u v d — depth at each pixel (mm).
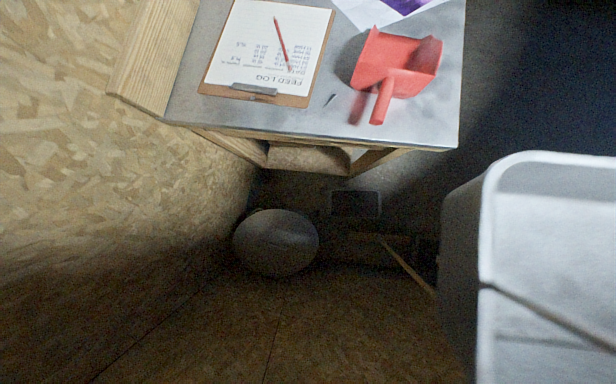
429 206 1226
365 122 362
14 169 218
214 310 584
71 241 283
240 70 374
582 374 140
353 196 1015
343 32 393
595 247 179
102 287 341
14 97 209
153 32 313
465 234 137
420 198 1234
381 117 293
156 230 441
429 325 618
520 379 132
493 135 1305
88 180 291
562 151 1288
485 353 102
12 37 201
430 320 646
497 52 1408
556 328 168
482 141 1298
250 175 1013
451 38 392
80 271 302
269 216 768
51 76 234
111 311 366
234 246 756
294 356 447
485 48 1413
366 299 744
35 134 229
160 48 330
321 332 536
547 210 185
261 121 361
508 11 1465
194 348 441
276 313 600
